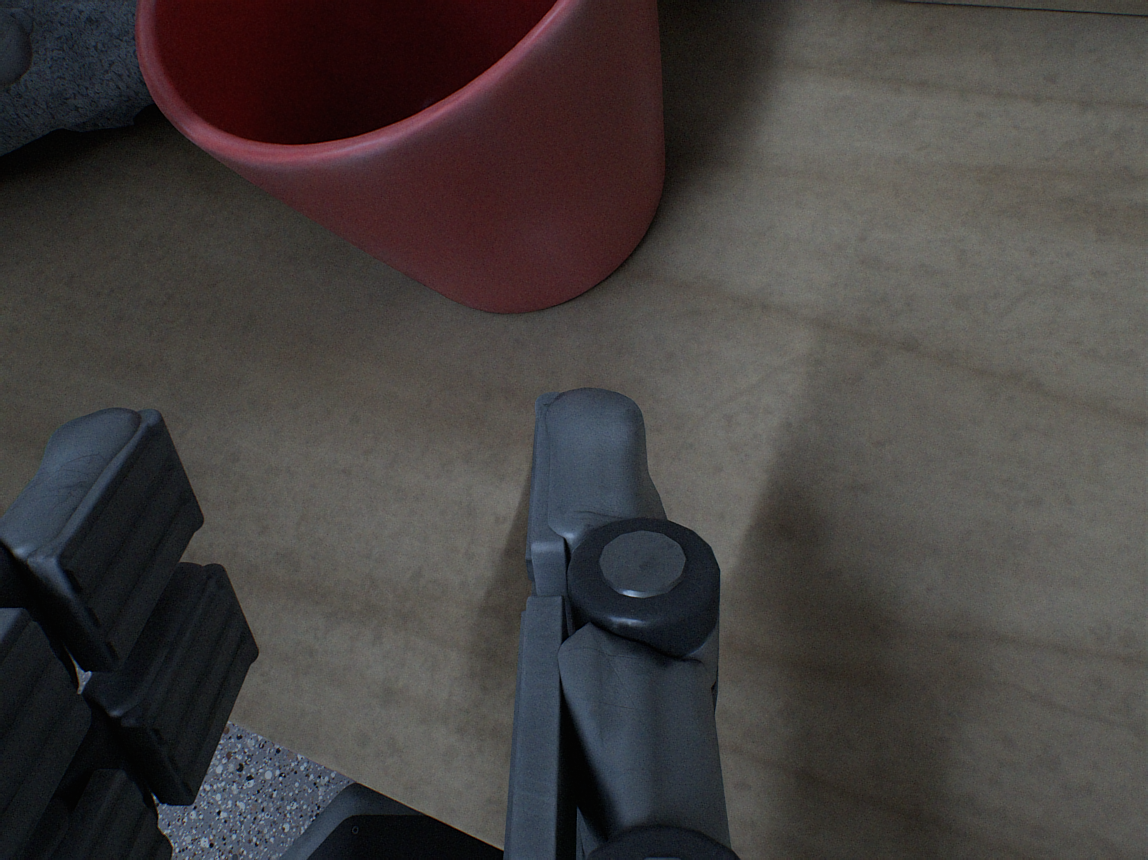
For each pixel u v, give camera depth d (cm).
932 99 24.4
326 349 27.5
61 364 30.5
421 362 26.3
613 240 23.7
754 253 24.4
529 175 19.0
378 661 23.7
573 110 18.2
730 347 23.7
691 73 26.9
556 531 9.9
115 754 12.0
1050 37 24.0
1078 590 19.5
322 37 24.2
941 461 21.2
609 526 9.8
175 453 12.7
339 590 24.7
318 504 25.8
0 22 14.8
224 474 27.1
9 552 10.5
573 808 9.0
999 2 24.5
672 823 7.6
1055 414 20.8
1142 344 20.8
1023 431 20.9
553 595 9.2
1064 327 21.4
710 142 26.0
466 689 22.7
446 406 25.6
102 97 30.6
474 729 22.4
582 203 21.1
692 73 26.9
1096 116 22.9
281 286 28.8
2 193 34.3
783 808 19.8
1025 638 19.5
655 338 24.4
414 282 27.4
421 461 25.3
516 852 7.2
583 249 23.0
